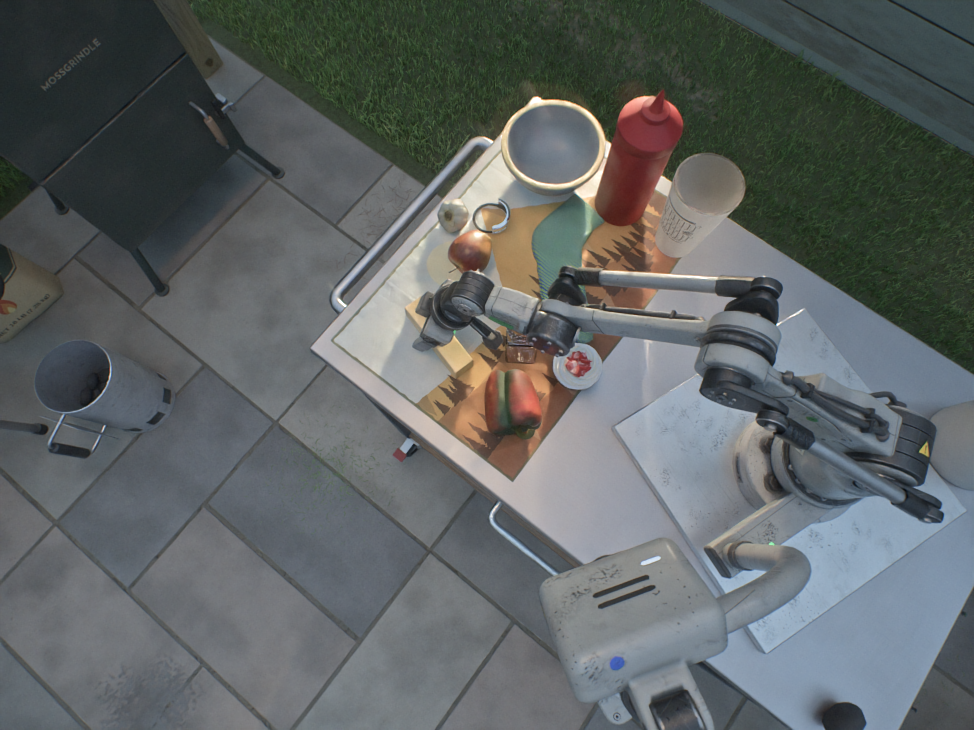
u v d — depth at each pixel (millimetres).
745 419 786
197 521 1643
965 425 726
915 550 758
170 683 1532
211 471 1681
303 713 1515
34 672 1544
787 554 498
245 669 1541
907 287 1810
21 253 1869
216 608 1582
